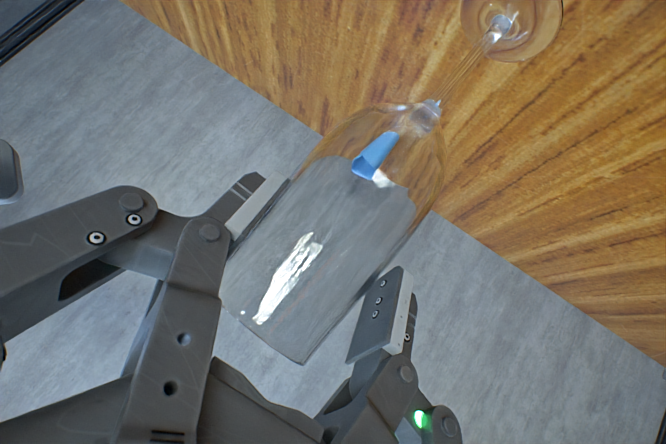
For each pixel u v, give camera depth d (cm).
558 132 45.5
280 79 74.1
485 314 78.0
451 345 75.2
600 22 33.0
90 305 68.2
